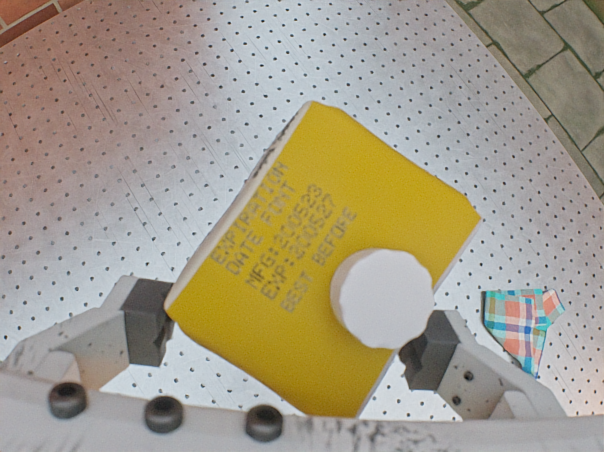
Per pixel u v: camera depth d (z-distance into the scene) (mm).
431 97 630
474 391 90
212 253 89
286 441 53
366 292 79
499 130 635
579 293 589
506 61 1728
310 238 90
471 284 565
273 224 91
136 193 530
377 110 610
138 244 515
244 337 86
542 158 636
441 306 552
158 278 520
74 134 536
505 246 587
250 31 613
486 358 89
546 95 1718
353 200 91
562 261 596
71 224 508
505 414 75
